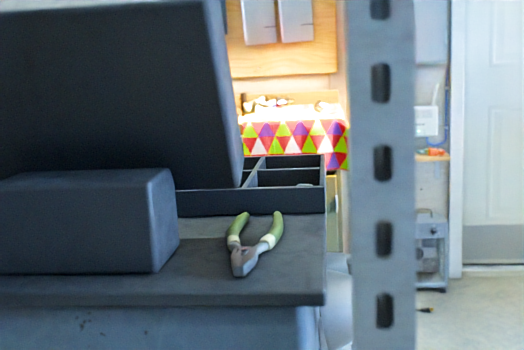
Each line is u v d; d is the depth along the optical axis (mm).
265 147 1901
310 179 862
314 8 2427
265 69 2503
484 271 2659
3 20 508
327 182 1936
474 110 2585
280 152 1897
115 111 564
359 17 332
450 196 2525
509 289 2446
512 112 2567
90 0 503
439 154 2374
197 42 508
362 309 368
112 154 601
